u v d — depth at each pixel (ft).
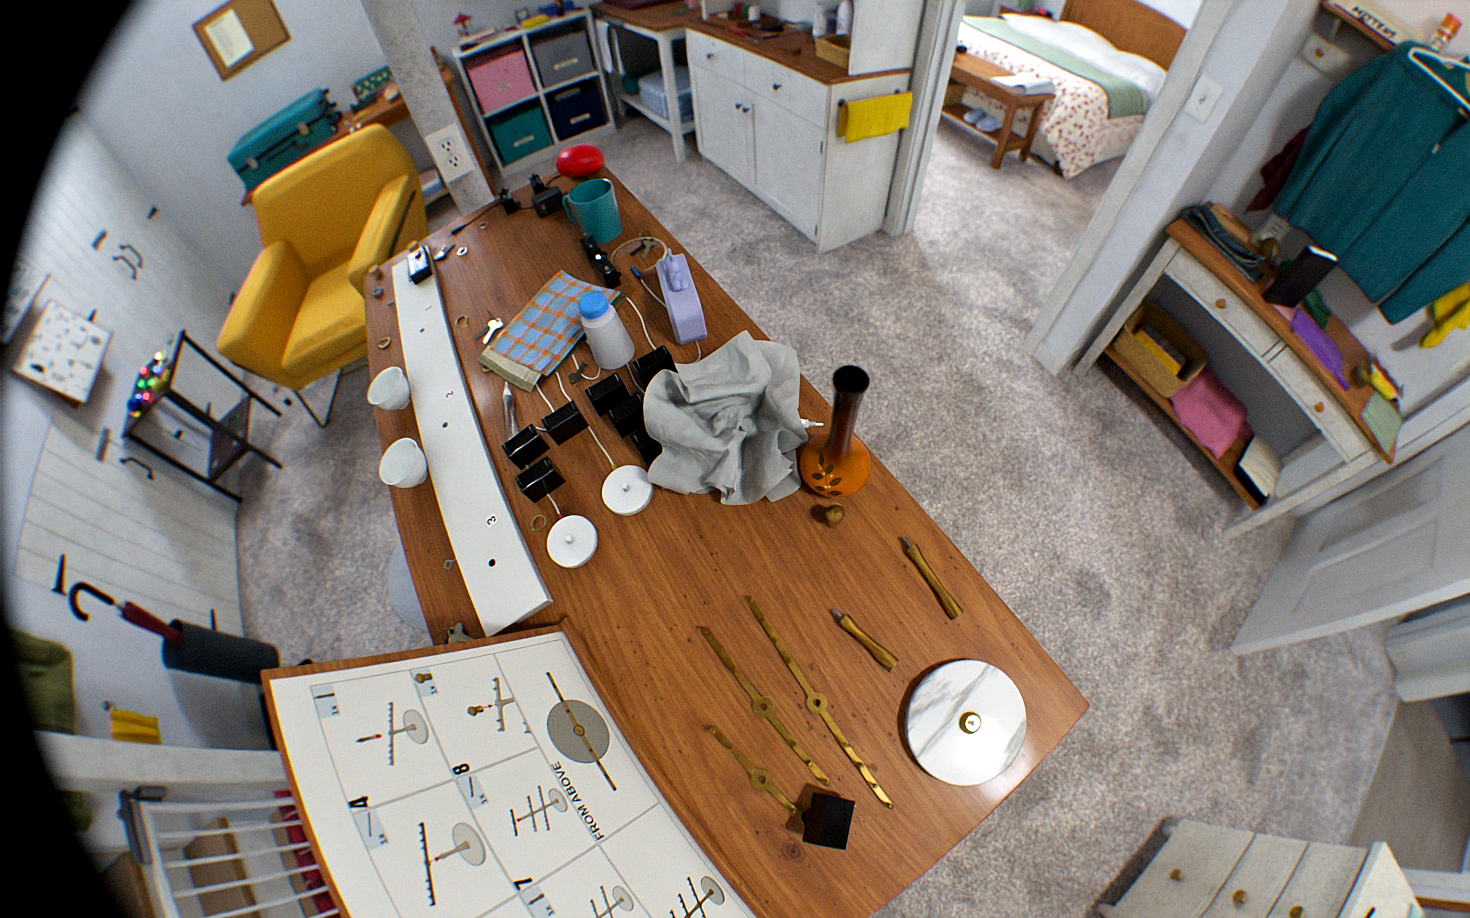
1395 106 1.808
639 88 7.976
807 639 1.630
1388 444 2.786
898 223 6.745
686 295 1.984
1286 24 1.886
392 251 3.829
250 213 4.675
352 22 3.914
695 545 1.755
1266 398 4.954
